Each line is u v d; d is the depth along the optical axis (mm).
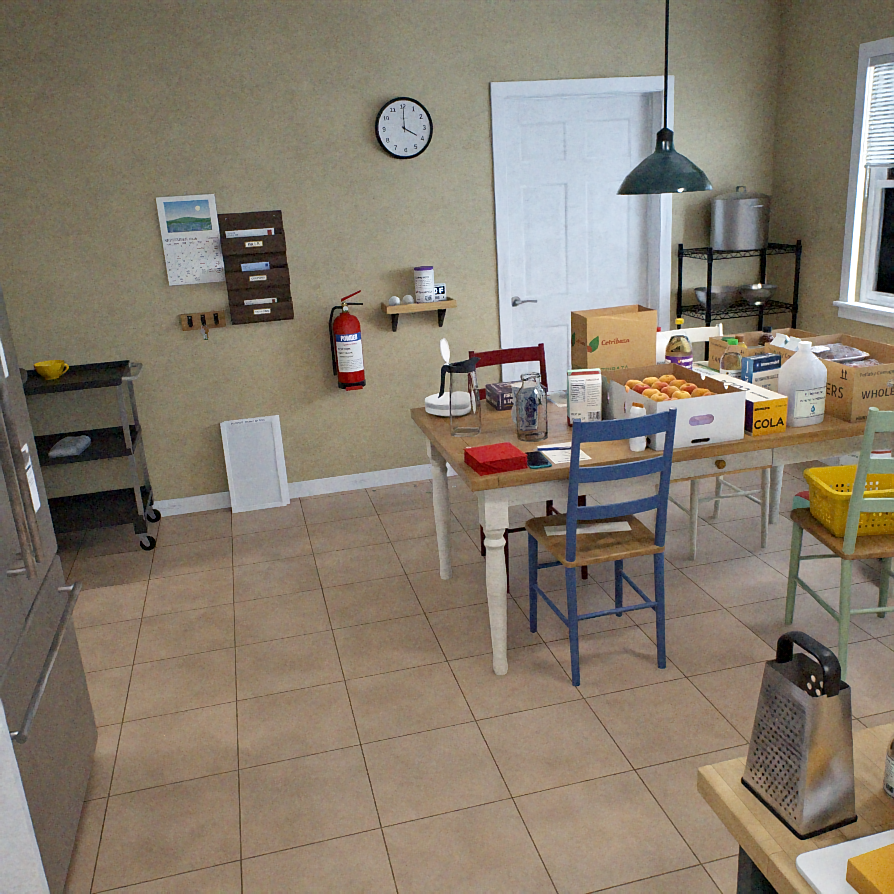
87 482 4518
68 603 2300
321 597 3642
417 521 4381
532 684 2936
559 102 4689
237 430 4593
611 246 5000
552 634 3243
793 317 4865
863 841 986
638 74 4629
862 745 1160
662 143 3012
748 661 2993
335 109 4302
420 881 2146
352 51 4246
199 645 3319
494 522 2806
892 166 4086
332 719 2813
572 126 4744
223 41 4094
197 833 2351
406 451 4910
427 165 4490
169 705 2944
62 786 2187
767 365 3259
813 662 1042
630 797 2386
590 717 2742
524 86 4484
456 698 2884
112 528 4535
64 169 4081
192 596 3723
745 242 4685
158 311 4365
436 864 2196
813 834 1009
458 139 4492
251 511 4653
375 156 4413
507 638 3234
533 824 2309
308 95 4253
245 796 2483
